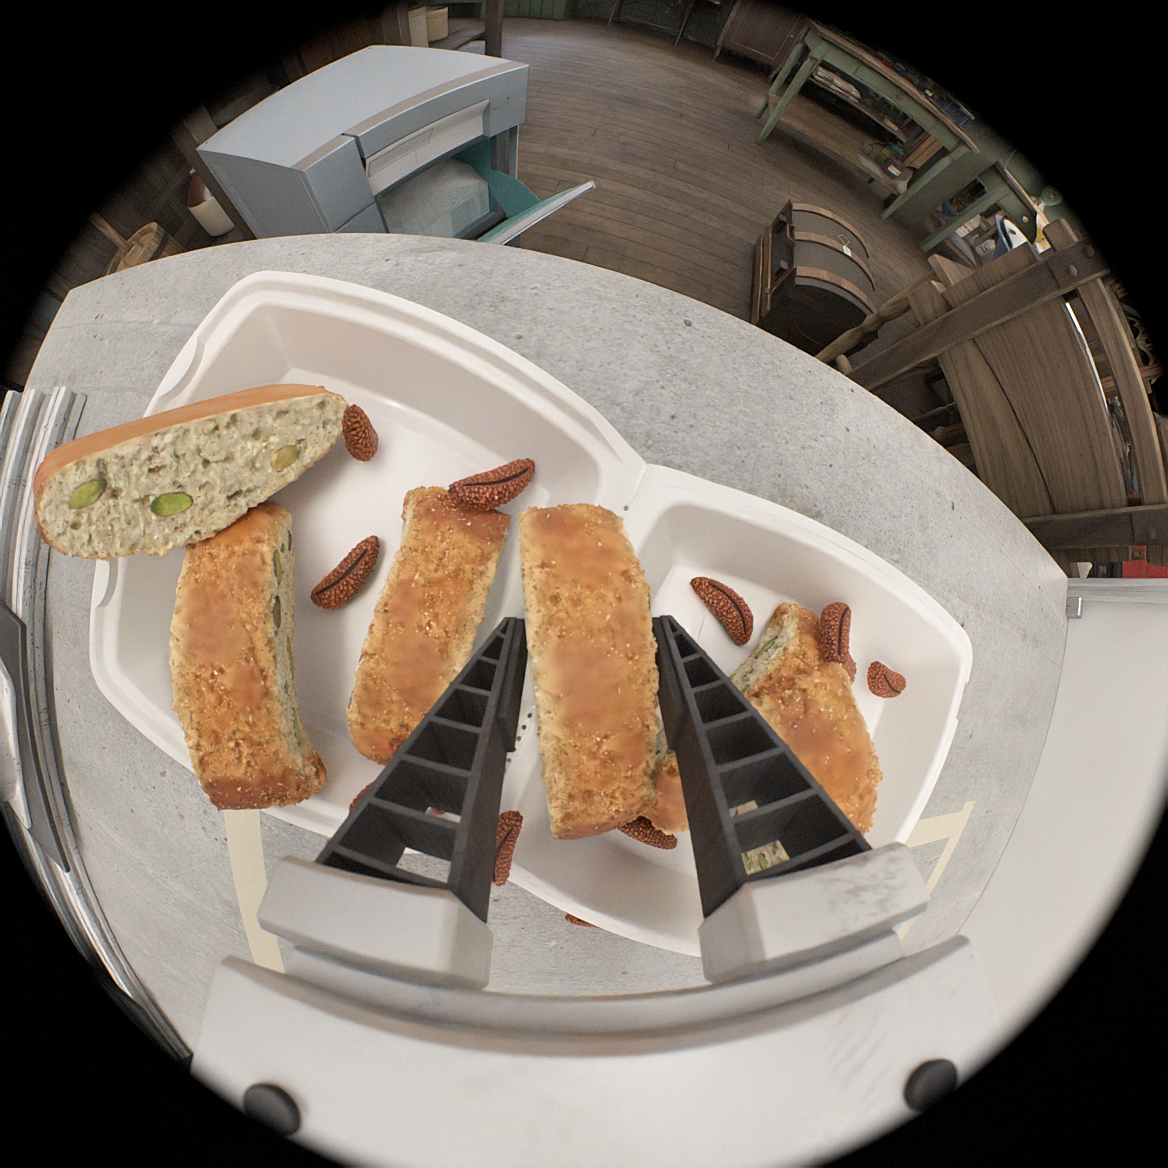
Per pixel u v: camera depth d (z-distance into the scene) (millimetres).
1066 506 244
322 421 88
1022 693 192
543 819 125
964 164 557
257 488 81
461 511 105
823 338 876
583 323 134
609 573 86
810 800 51
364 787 106
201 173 279
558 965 138
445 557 99
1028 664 192
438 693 98
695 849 59
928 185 817
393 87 267
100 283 81
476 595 99
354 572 105
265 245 109
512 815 103
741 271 996
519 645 88
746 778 60
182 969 99
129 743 104
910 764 105
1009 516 182
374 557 110
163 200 383
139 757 105
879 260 1115
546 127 880
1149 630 110
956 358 328
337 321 84
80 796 92
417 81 273
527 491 129
